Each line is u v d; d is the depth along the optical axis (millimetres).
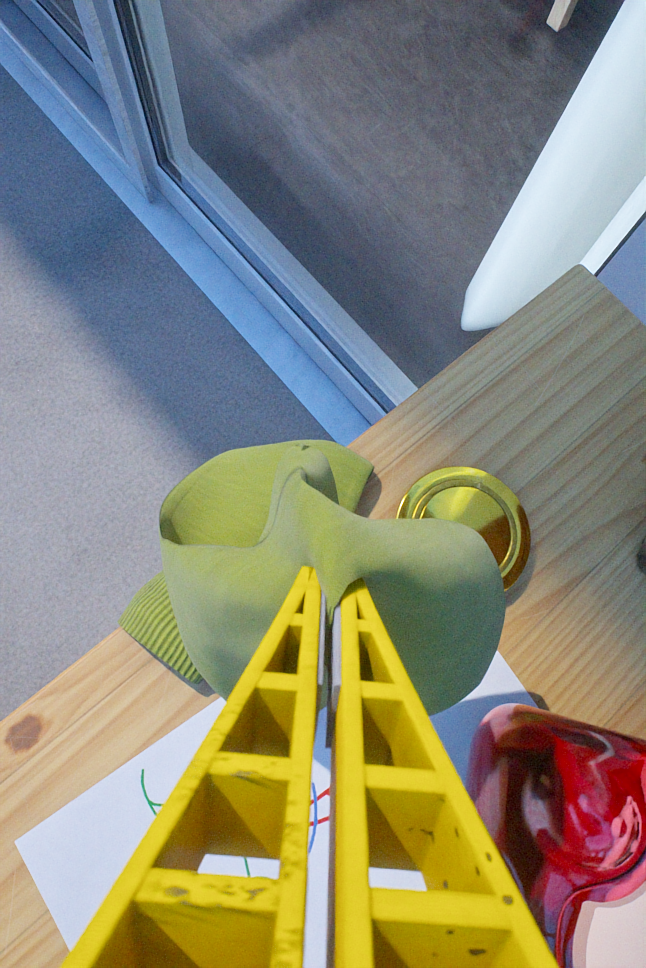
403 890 61
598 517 242
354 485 230
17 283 1077
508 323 263
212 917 59
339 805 73
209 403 1041
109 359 1050
